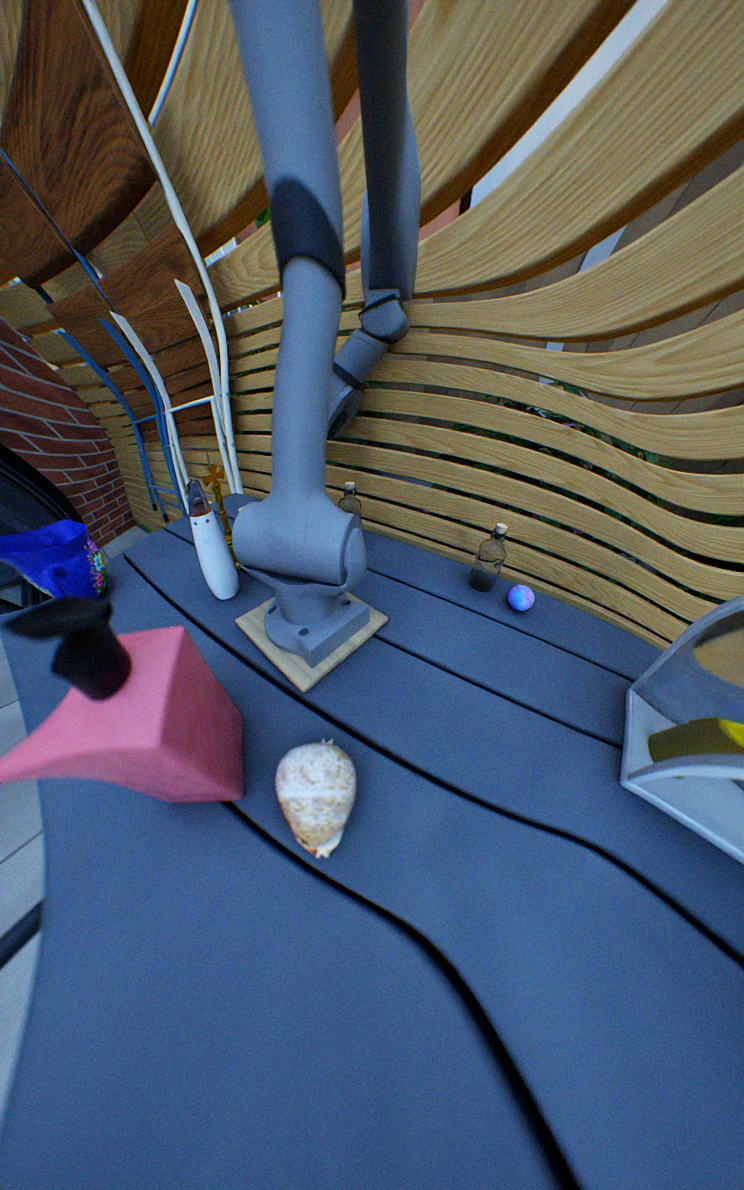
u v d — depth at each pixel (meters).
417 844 0.163
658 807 0.165
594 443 0.298
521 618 0.348
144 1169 0.093
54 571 0.226
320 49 0.099
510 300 0.235
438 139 0.222
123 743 0.088
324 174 0.103
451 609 0.353
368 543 0.467
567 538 0.409
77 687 0.082
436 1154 0.093
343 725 0.236
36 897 0.408
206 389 0.521
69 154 0.358
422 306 0.280
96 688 0.087
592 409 0.268
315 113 0.099
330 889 0.135
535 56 0.198
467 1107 0.096
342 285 0.125
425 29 0.216
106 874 0.126
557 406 0.297
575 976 0.113
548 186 0.204
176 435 0.694
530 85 0.201
